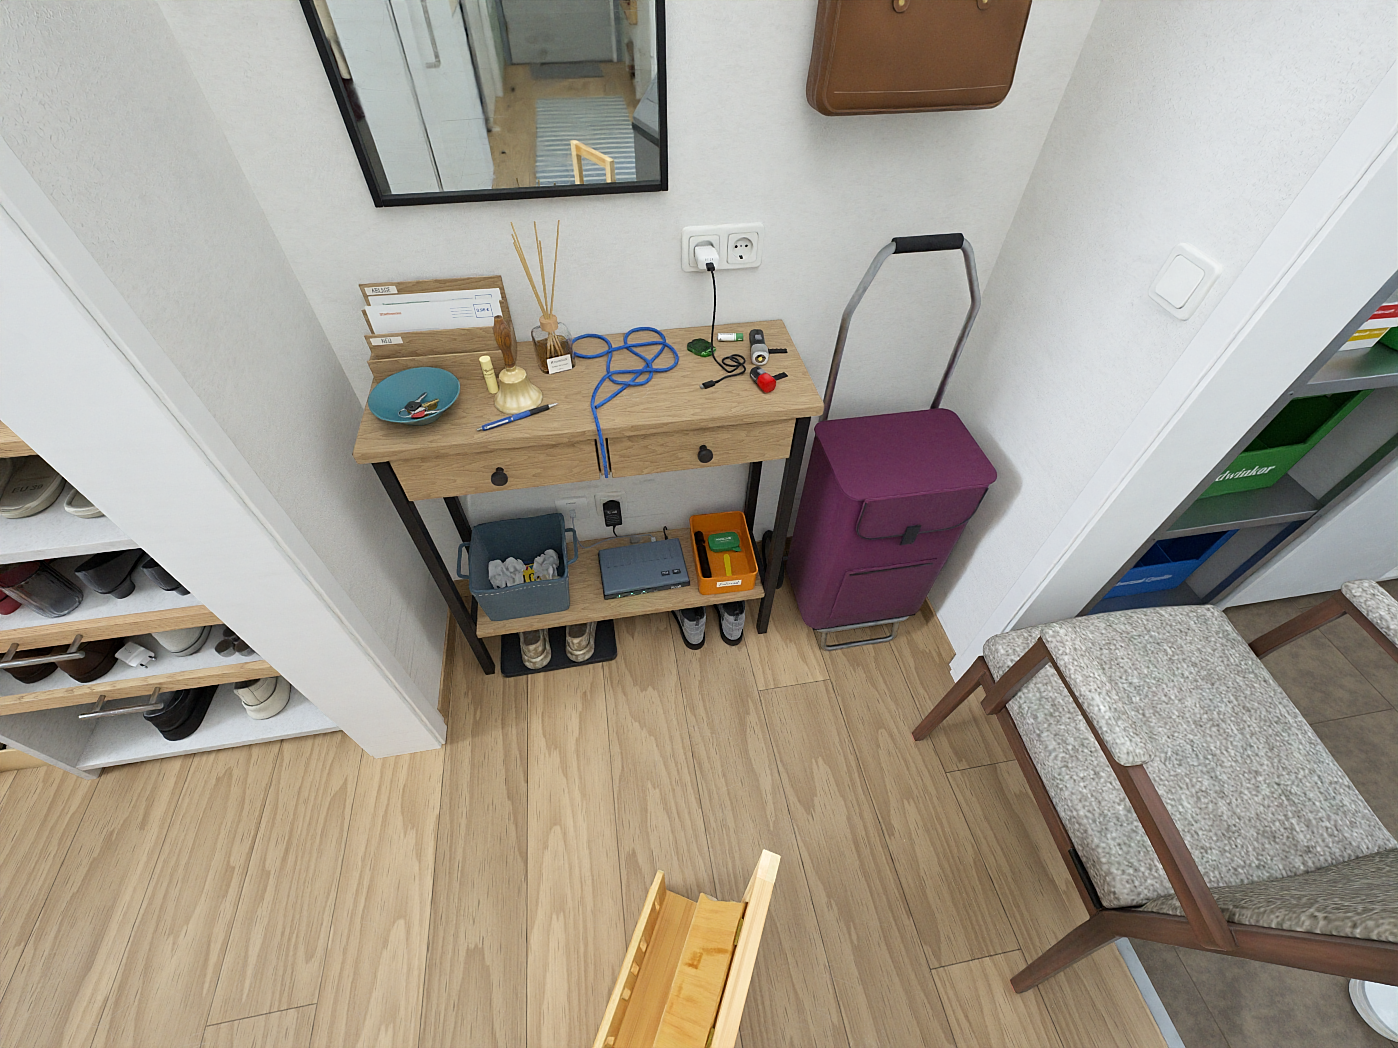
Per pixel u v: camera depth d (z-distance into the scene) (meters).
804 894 1.261
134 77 0.693
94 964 1.171
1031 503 1.212
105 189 0.630
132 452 0.703
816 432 1.285
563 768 1.421
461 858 1.297
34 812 1.345
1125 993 1.161
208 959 1.178
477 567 1.426
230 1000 1.138
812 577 1.440
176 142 0.752
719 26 0.863
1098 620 1.142
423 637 1.419
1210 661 1.089
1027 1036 1.119
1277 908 0.678
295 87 0.833
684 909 1.226
